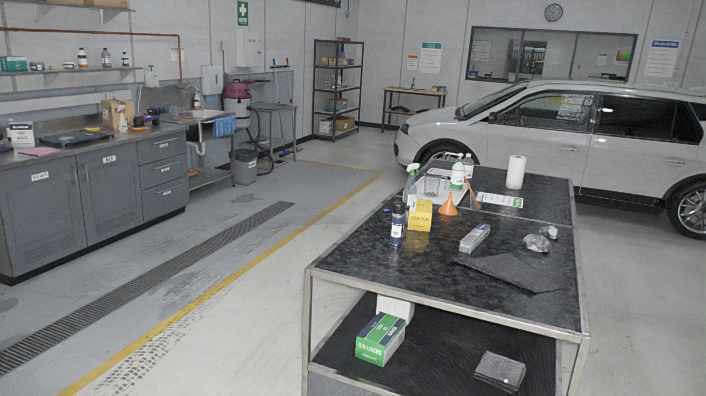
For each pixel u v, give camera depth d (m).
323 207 5.229
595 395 2.591
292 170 6.590
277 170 6.547
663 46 7.807
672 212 4.912
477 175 3.720
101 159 3.750
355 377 2.157
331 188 5.903
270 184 5.920
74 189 3.571
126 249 3.974
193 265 3.773
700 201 4.831
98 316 3.037
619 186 5.059
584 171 5.154
